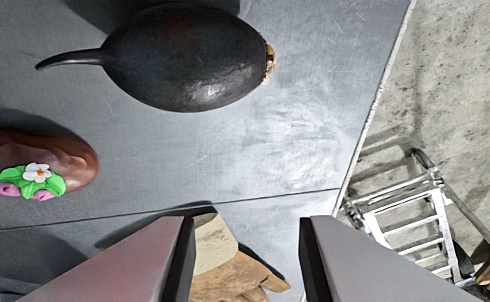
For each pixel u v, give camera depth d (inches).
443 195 77.91
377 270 2.91
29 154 14.38
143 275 2.87
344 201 82.38
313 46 15.11
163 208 19.59
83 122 15.31
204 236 20.36
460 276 106.11
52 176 14.59
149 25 11.05
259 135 17.62
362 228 79.16
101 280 2.81
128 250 3.21
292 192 20.80
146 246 3.27
